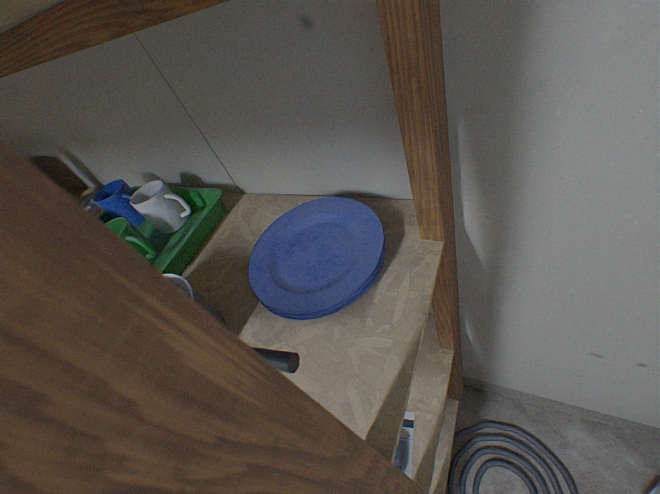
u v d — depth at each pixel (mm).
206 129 641
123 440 81
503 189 498
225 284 584
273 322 500
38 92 755
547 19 323
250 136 612
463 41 364
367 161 555
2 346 59
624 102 353
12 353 61
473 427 1137
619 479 959
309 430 168
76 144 885
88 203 945
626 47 317
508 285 676
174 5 423
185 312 94
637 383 789
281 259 545
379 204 598
